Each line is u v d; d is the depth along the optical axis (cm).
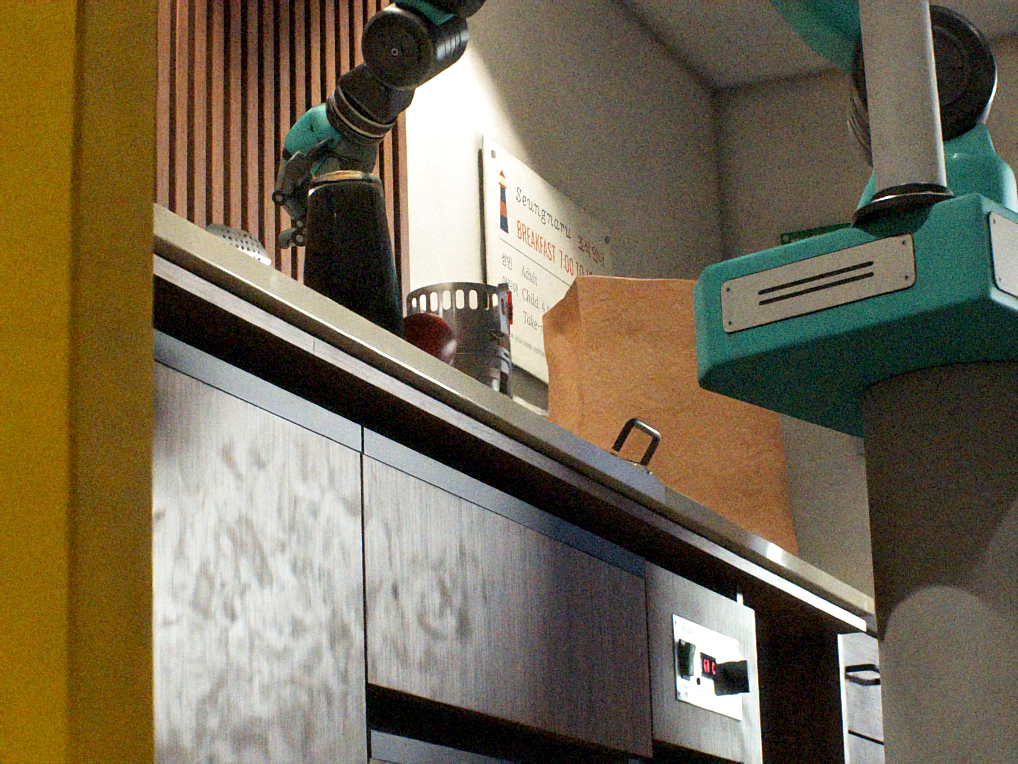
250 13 315.6
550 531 219.7
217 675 163.1
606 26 442.0
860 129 198.5
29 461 52.3
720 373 183.6
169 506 160.5
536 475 218.5
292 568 174.8
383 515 189.5
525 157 396.7
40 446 52.3
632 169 443.9
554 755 228.1
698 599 254.3
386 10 205.3
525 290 384.4
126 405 54.6
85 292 53.3
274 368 182.6
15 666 51.2
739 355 180.8
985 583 178.6
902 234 173.4
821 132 484.6
